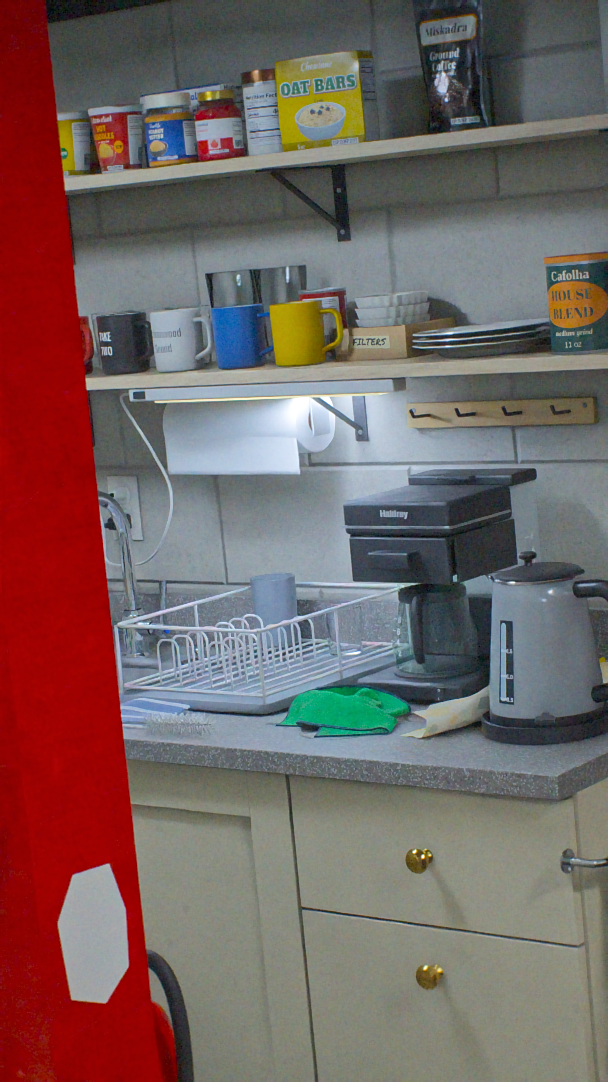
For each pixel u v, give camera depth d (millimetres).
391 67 3517
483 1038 2991
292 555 3801
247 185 3727
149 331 3663
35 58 1808
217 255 3791
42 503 1821
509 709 3018
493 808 2918
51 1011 1837
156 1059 1939
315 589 3783
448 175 3487
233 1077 3292
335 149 3313
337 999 3135
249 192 3727
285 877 3155
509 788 2871
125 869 1904
